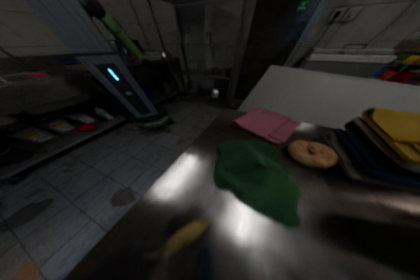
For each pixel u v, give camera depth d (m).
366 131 0.189
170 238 0.127
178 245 0.122
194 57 1.695
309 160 0.197
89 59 0.689
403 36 0.896
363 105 0.581
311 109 0.750
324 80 0.680
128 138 1.307
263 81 0.979
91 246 0.615
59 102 0.940
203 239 0.134
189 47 1.596
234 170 0.184
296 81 0.791
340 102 0.642
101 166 1.014
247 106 1.154
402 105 0.498
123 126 1.496
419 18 0.811
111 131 1.414
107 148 1.187
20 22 0.898
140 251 0.055
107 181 0.904
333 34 1.018
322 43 1.089
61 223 0.696
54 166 1.021
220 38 1.366
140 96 1.012
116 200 0.793
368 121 0.189
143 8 1.399
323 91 0.691
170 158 1.073
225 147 0.217
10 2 0.837
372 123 0.182
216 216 0.152
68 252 0.599
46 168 1.006
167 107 1.914
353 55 0.781
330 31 1.010
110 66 0.752
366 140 0.197
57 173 0.965
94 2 0.604
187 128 1.443
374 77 2.814
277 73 0.880
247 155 0.173
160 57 1.578
